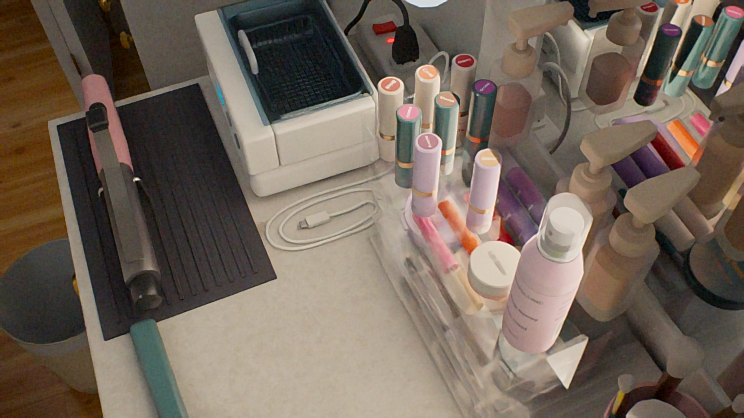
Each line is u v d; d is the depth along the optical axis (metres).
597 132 0.443
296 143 0.682
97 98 0.759
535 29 0.507
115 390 0.616
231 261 0.690
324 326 0.651
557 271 0.407
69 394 1.414
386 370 0.624
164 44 1.214
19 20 2.111
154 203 0.732
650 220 0.411
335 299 0.667
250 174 0.693
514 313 0.458
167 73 1.262
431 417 0.599
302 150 0.693
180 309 0.660
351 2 1.194
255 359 0.632
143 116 0.807
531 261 0.414
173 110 0.812
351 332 0.647
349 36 0.887
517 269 0.434
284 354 0.635
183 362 0.631
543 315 0.439
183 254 0.694
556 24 0.516
